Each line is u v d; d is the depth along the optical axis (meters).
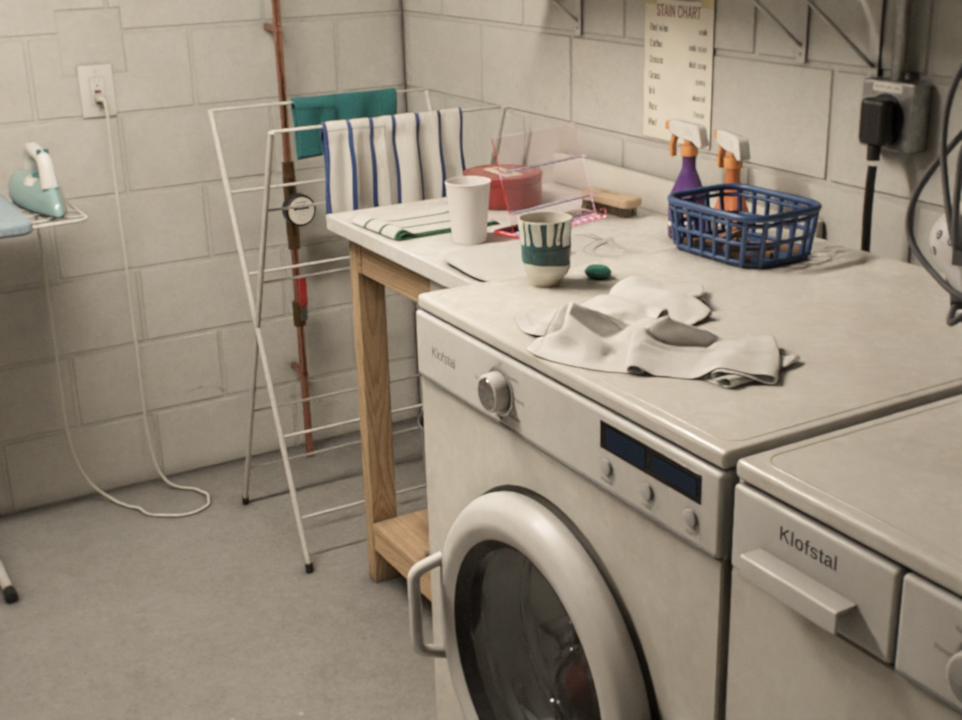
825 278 1.879
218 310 3.515
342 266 3.670
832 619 1.156
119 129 3.243
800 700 1.269
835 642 1.207
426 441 1.928
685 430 1.355
